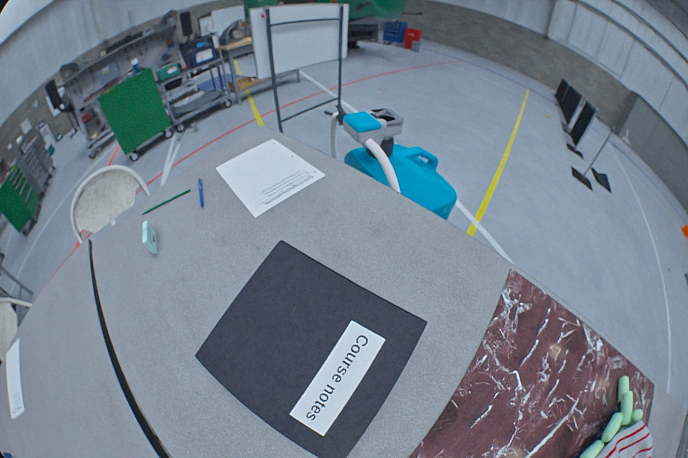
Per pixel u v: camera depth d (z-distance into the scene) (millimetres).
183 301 373
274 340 325
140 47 1976
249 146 692
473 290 425
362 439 263
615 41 3367
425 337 369
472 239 503
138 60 2104
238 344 319
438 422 275
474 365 332
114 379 240
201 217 503
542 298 408
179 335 332
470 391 304
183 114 2161
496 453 227
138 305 349
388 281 433
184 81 3069
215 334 324
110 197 643
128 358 277
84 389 192
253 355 311
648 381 205
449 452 241
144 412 223
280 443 249
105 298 338
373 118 652
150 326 329
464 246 490
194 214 508
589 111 2375
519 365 324
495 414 273
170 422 229
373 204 551
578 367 300
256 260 444
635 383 222
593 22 3626
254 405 269
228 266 430
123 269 392
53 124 2847
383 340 325
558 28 5204
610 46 3750
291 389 286
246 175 600
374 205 549
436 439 257
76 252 392
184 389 274
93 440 128
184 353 313
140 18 3665
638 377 229
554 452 197
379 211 539
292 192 563
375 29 4592
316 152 673
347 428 257
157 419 224
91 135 1942
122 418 197
